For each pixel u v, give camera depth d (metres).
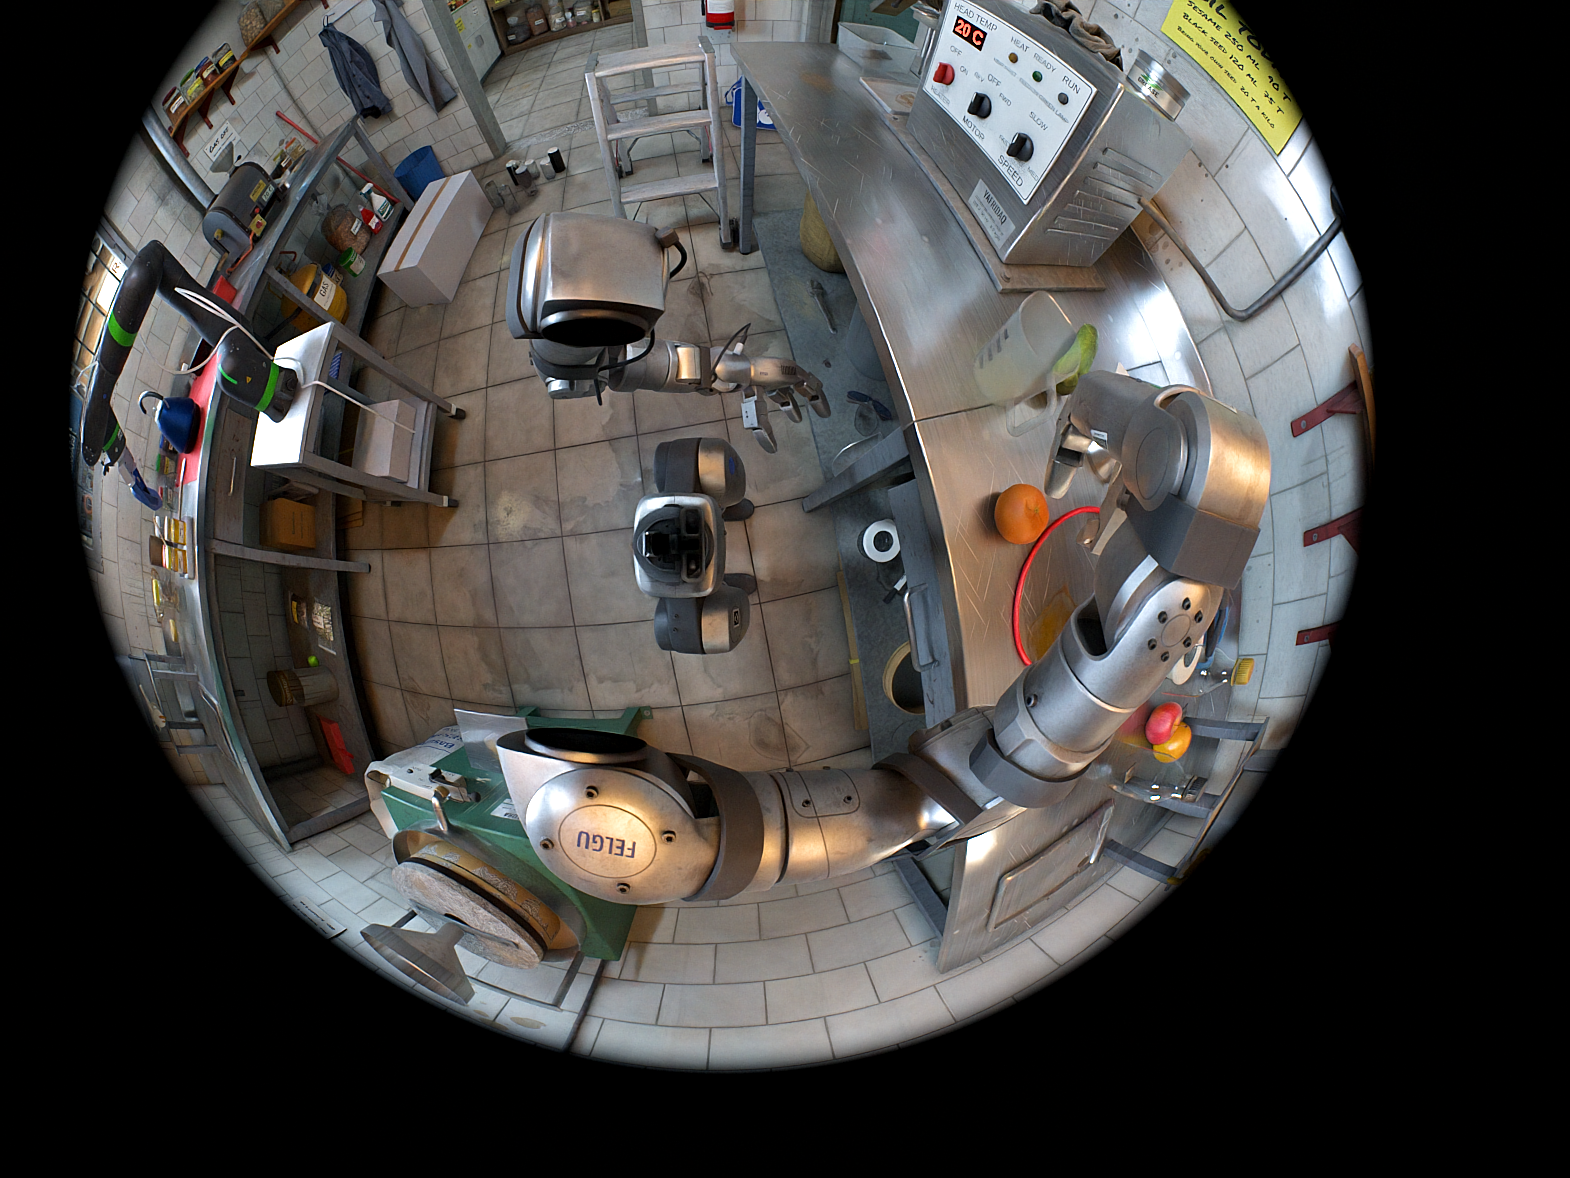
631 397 1.362
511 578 1.163
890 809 0.111
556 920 0.232
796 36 1.532
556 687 1.042
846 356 1.174
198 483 0.374
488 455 1.304
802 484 1.253
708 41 0.948
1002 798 0.085
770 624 1.113
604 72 0.924
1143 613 0.068
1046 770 0.076
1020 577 0.331
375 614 1.086
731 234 1.525
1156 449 0.079
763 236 1.335
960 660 0.318
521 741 0.122
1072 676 0.088
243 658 0.507
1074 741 0.075
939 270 0.462
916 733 0.155
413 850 0.256
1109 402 0.130
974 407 0.400
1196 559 0.053
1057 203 0.325
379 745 0.867
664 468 0.568
